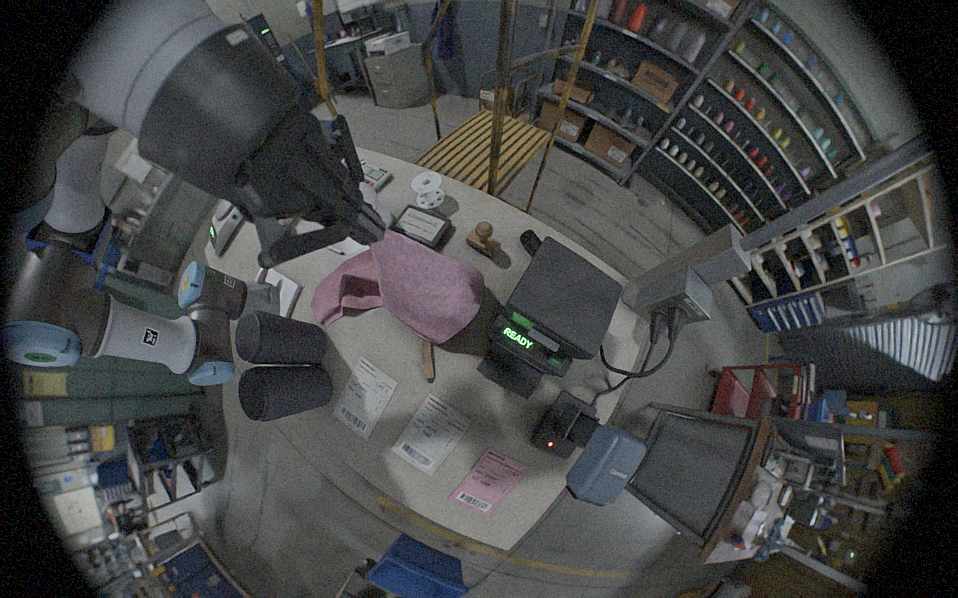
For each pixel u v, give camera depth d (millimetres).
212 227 369
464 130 701
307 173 79
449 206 423
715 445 551
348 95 2064
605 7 407
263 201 62
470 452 321
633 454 162
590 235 1462
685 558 713
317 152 83
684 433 788
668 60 568
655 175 1553
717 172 1006
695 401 1177
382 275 227
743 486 276
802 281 648
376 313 370
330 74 1911
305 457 1035
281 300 357
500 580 834
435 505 292
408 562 699
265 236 71
